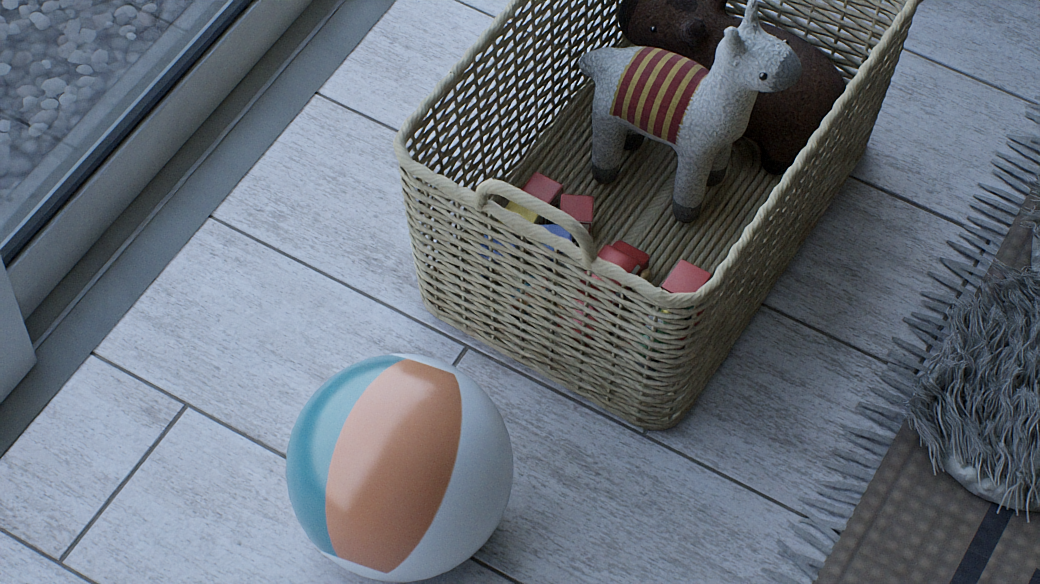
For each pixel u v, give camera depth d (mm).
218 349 1934
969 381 1880
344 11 2204
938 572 1797
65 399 1896
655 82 1905
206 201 2039
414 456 1638
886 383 1928
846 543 1813
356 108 2123
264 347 1936
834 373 1933
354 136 2100
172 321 1952
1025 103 2149
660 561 1806
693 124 1900
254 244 2011
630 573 1798
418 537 1652
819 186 1935
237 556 1800
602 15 2094
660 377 1798
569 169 2063
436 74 2155
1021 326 1916
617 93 1926
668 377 1796
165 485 1842
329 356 1932
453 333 1952
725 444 1882
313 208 2041
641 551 1812
